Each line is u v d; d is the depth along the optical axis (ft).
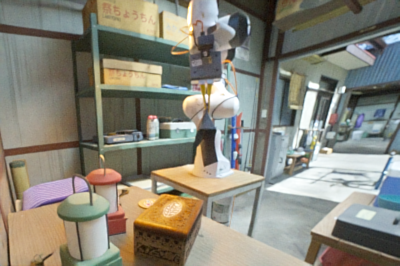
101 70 4.273
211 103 2.753
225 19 1.821
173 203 1.765
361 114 31.854
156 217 1.536
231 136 8.886
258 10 8.485
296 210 7.410
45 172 5.505
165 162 7.639
